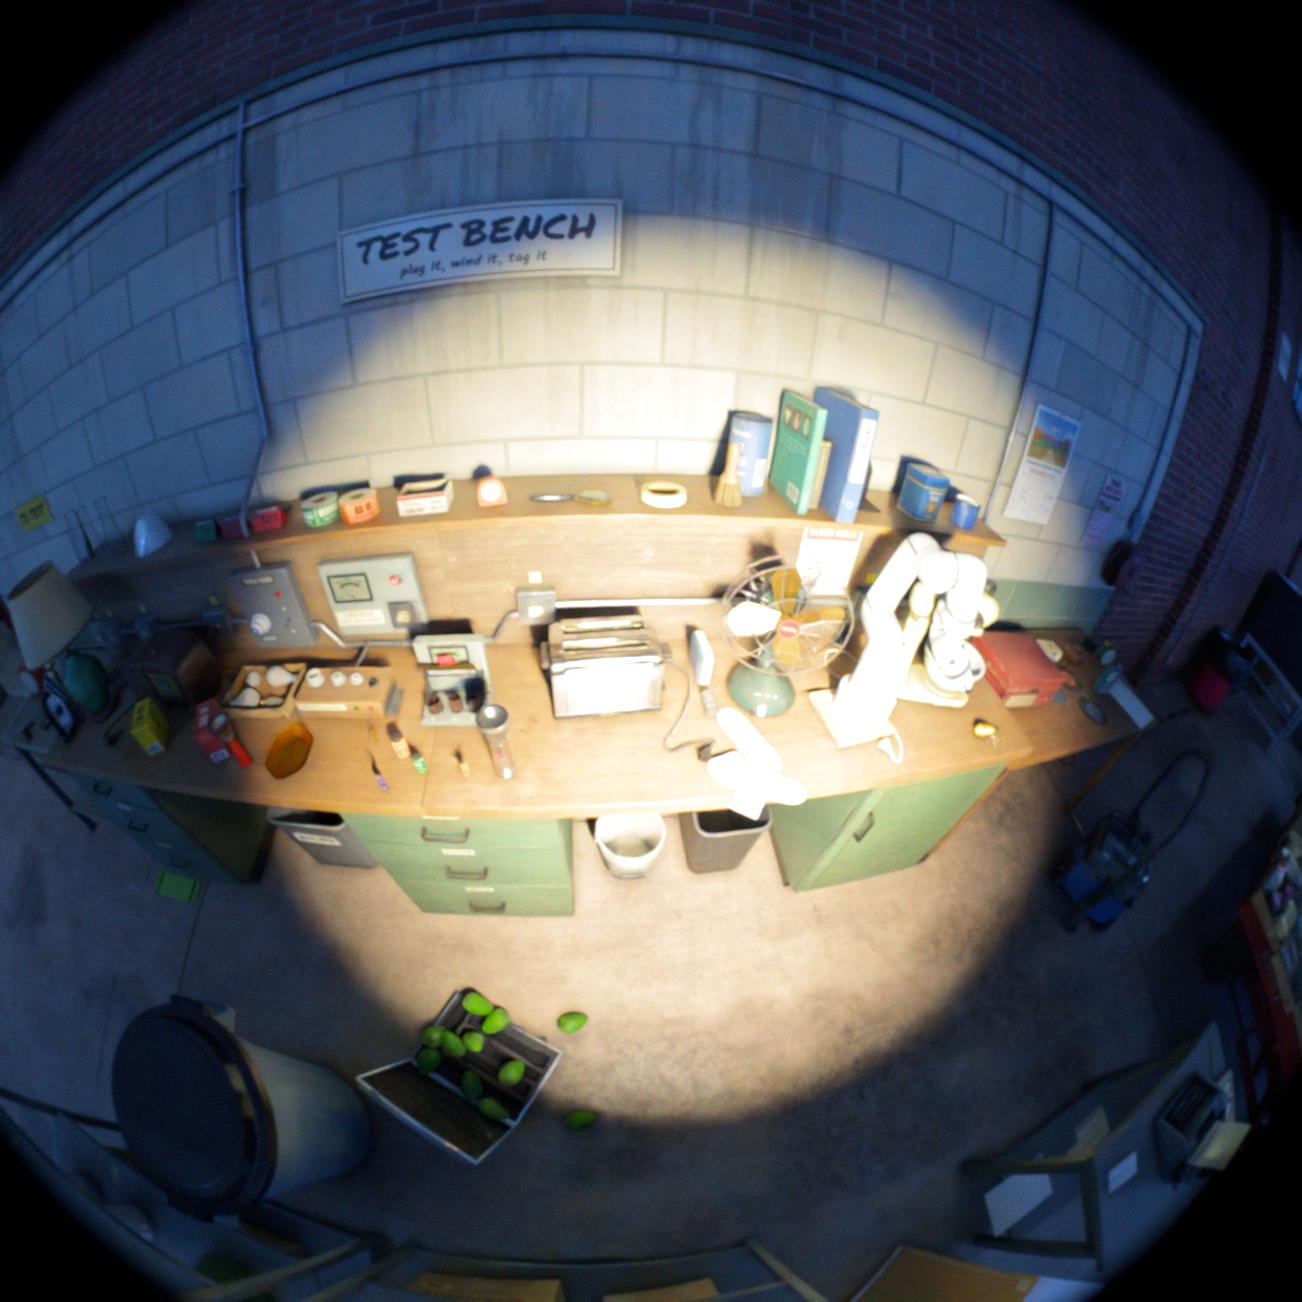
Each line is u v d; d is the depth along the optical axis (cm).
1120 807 179.2
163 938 116.5
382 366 100.3
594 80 56.0
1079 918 129.3
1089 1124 54.8
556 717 112.9
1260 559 175.1
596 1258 61.8
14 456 70.7
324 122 50.1
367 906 152.7
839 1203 71.7
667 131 67.1
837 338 104.6
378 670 116.1
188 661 101.2
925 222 78.7
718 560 124.1
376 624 123.3
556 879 127.3
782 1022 127.9
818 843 140.9
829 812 135.0
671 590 129.2
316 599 119.2
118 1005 83.5
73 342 59.9
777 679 119.9
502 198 76.5
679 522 108.4
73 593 80.5
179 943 117.9
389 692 114.9
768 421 108.1
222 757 94.5
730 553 123.0
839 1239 60.0
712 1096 108.8
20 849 108.5
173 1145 29.4
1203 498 140.8
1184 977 88.8
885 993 131.6
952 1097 93.9
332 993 123.3
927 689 122.3
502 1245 62.6
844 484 104.7
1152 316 77.7
